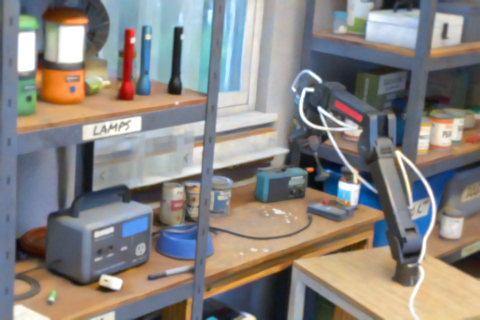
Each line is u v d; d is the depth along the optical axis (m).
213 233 2.701
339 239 2.944
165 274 2.309
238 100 3.182
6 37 1.763
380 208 3.182
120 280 2.214
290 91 3.301
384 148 2.547
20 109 1.908
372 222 3.009
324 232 2.834
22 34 1.876
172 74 2.213
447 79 3.594
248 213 2.944
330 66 3.443
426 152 3.168
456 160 3.235
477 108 3.729
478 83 3.707
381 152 2.530
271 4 3.142
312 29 3.167
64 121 1.919
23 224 2.559
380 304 2.360
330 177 3.259
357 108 2.587
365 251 2.705
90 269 2.211
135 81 2.334
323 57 3.398
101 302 2.151
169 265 2.390
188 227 2.654
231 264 2.536
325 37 3.142
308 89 2.752
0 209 1.847
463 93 3.666
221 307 2.895
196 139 2.997
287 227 2.850
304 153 3.450
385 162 2.533
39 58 2.322
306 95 2.780
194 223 2.647
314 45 3.175
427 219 3.412
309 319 3.739
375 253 2.696
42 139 1.888
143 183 2.737
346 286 2.452
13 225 1.879
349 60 3.524
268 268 2.699
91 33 2.505
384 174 2.517
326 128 2.615
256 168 3.261
